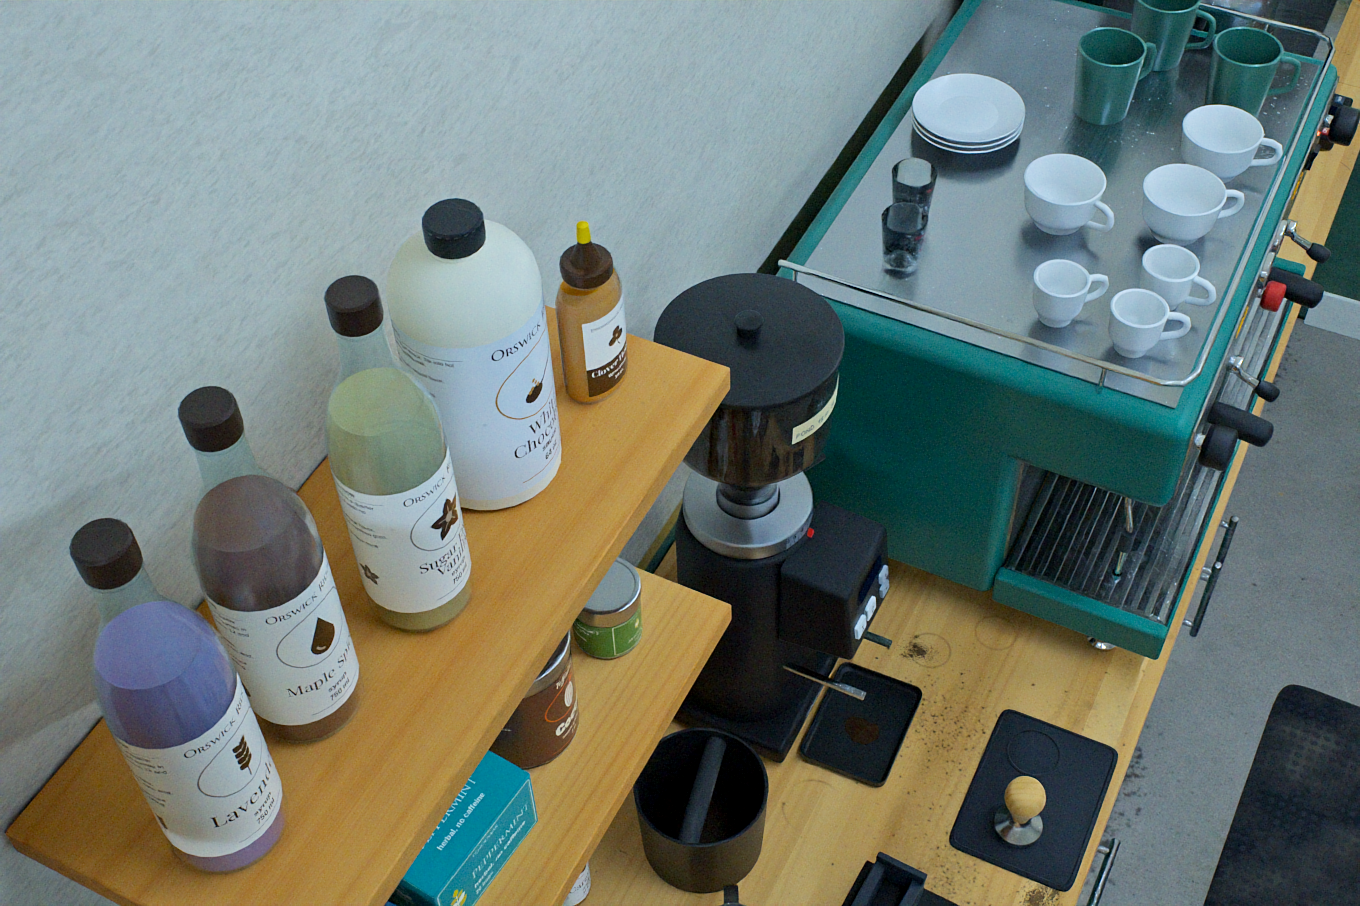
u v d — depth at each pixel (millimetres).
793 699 2002
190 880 1038
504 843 1370
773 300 1665
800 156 2094
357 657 1148
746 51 1806
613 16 1484
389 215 1251
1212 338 1769
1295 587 3282
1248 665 3162
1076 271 1832
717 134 1809
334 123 1146
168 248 1029
